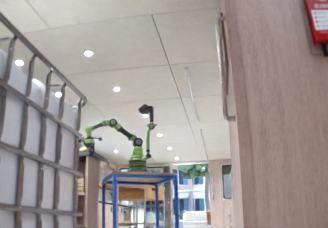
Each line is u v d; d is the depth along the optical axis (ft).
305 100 4.726
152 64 10.418
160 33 8.690
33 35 8.491
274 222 4.311
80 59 9.942
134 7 7.563
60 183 5.183
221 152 23.878
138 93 12.719
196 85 12.092
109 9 7.598
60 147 5.133
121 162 26.880
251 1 5.347
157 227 9.304
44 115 4.691
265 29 5.157
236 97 4.896
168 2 7.412
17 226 3.762
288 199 4.368
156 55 9.858
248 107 4.837
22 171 3.980
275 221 4.312
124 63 10.301
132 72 10.937
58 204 5.037
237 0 5.392
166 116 15.521
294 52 4.968
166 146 21.548
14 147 3.784
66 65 10.284
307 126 4.612
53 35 8.561
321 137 4.532
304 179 4.408
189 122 16.766
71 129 5.515
